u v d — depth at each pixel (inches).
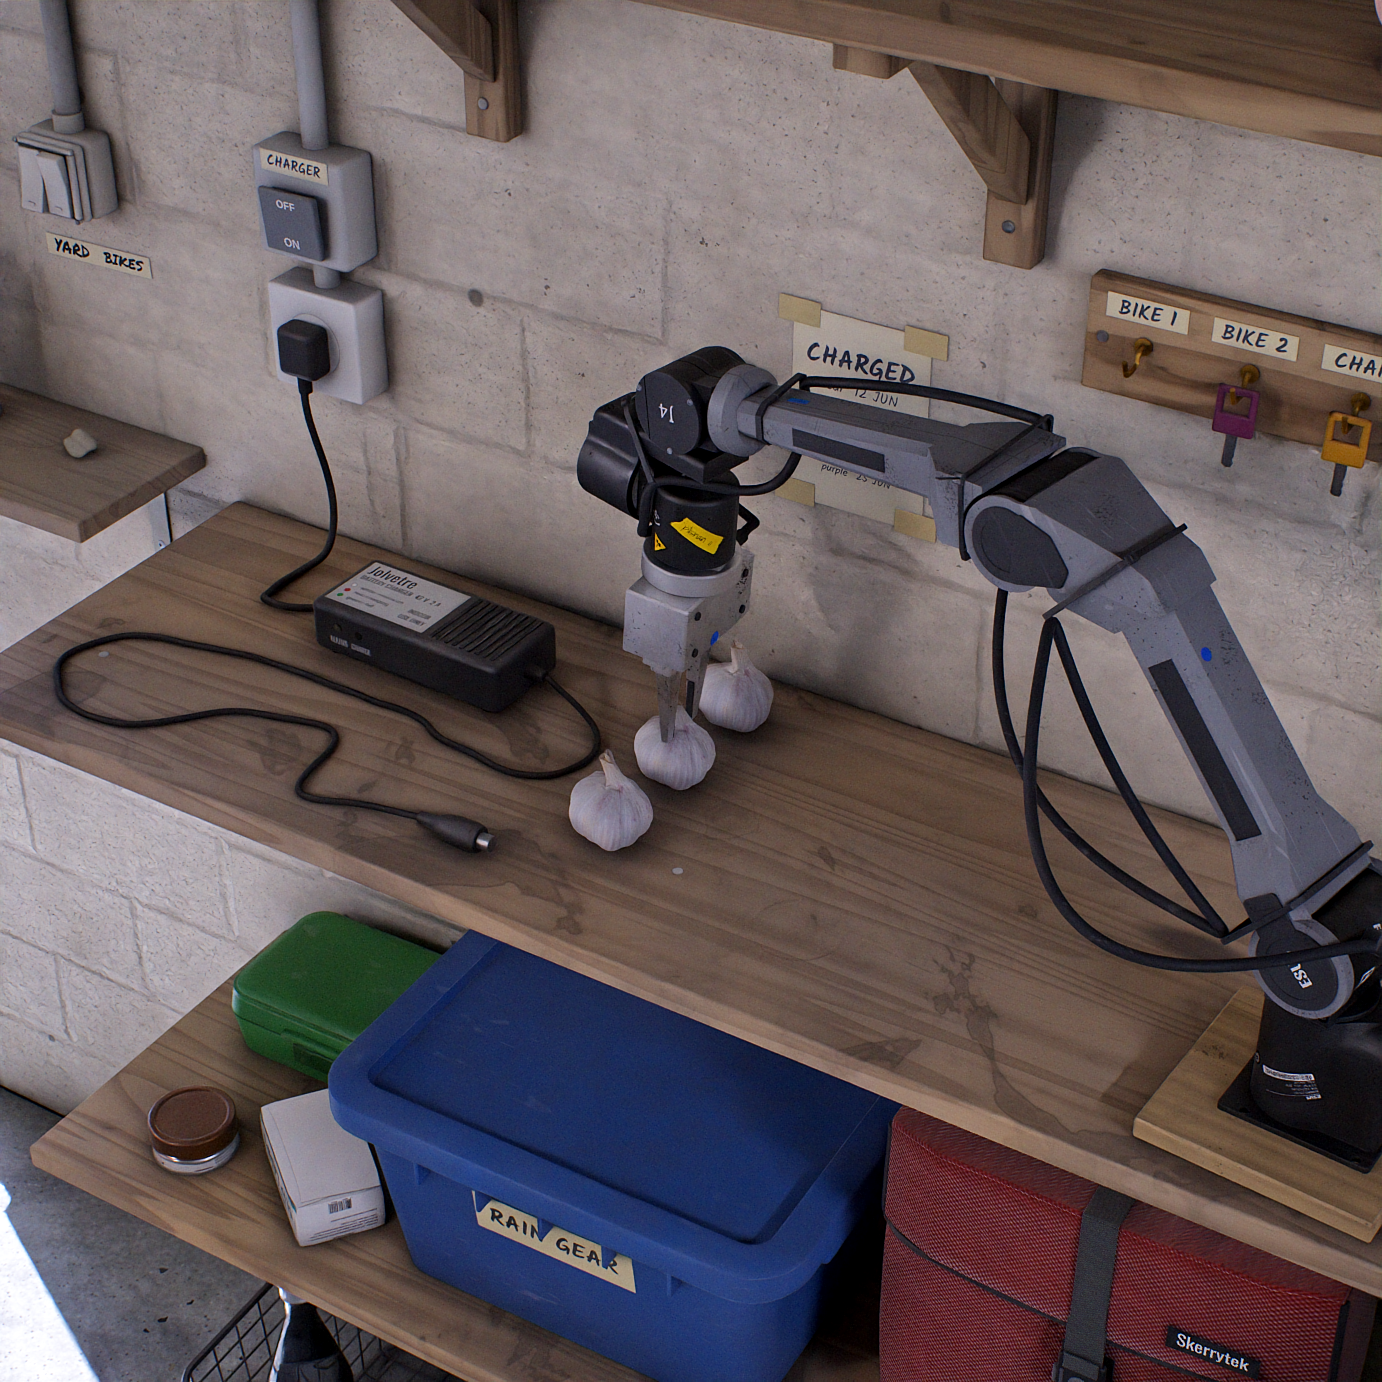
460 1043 75.41
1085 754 68.71
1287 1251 55.29
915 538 68.16
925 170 62.43
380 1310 76.52
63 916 99.30
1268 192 57.97
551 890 64.82
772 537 70.78
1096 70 47.05
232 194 75.28
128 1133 82.80
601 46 65.70
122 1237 101.20
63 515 77.61
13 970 103.23
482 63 66.20
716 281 67.45
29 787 96.16
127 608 76.08
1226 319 59.39
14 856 99.04
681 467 62.55
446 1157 71.22
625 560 74.16
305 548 79.20
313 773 69.03
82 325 81.67
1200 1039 59.40
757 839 66.75
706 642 65.25
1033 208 60.38
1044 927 63.80
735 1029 61.26
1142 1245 62.62
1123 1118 57.99
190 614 75.84
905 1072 59.21
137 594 76.76
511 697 71.42
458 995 77.25
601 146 67.27
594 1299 73.26
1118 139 59.29
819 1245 68.46
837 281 65.41
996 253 61.51
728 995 61.45
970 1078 59.06
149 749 69.89
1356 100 45.05
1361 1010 55.03
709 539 63.31
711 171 65.80
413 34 68.75
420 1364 95.90
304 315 74.13
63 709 71.49
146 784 69.04
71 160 75.66
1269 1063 56.43
